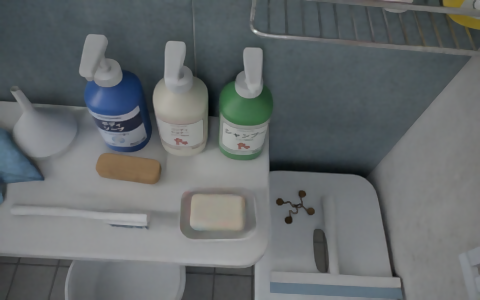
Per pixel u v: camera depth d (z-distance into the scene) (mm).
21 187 545
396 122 659
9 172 534
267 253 676
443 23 465
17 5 463
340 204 738
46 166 565
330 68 543
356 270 674
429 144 604
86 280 863
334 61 530
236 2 448
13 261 916
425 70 540
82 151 583
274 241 688
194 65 548
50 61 551
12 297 875
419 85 569
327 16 462
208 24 479
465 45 495
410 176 658
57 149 566
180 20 475
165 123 512
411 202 648
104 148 588
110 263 927
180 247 519
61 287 895
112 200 546
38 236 511
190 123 509
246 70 425
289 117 656
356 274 671
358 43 341
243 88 472
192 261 513
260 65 429
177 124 508
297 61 533
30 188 545
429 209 591
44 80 590
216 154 599
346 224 718
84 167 569
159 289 906
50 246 506
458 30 474
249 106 494
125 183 561
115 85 482
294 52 518
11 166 536
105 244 513
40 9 468
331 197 716
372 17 461
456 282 513
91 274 882
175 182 569
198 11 462
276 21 471
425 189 607
